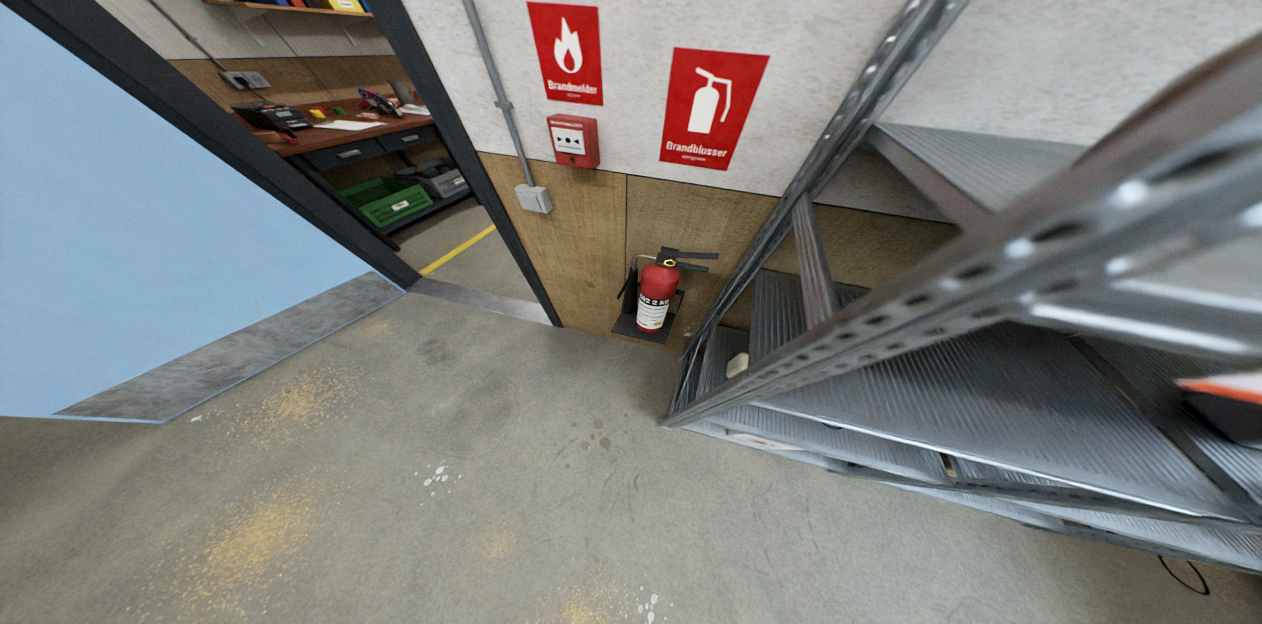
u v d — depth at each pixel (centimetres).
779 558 95.8
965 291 14.9
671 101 46.4
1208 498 40.1
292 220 116.1
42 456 103.8
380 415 121.8
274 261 117.6
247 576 85.2
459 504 101.1
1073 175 11.4
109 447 107.1
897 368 53.2
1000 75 34.8
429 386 132.8
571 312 141.0
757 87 41.8
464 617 82.0
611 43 41.8
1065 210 10.4
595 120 51.8
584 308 132.4
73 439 108.3
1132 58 31.2
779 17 35.2
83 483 98.8
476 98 54.7
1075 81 33.7
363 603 82.8
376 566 88.5
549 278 114.3
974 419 46.7
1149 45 30.2
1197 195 9.2
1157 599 94.2
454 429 119.5
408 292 177.2
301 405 122.7
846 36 35.2
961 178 23.0
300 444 111.8
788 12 34.7
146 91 81.1
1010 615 89.3
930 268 16.5
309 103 179.9
